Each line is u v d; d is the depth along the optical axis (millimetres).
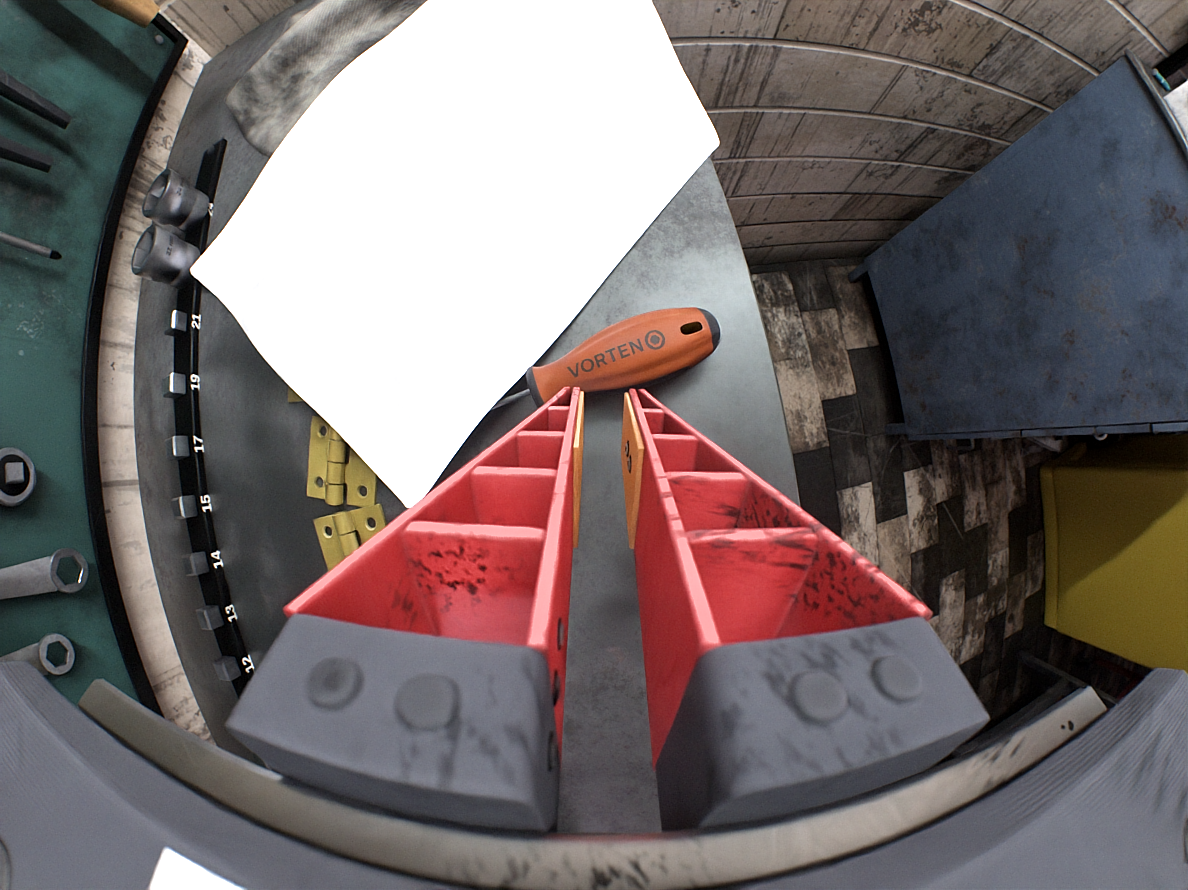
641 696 164
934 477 1167
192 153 182
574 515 75
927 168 634
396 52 167
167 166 184
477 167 168
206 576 168
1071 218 362
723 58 396
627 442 87
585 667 165
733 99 480
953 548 1159
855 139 567
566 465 59
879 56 354
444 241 168
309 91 175
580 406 89
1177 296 200
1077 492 931
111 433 160
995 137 473
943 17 247
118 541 155
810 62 390
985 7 200
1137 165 189
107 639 119
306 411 172
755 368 163
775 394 163
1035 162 387
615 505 165
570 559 67
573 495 73
